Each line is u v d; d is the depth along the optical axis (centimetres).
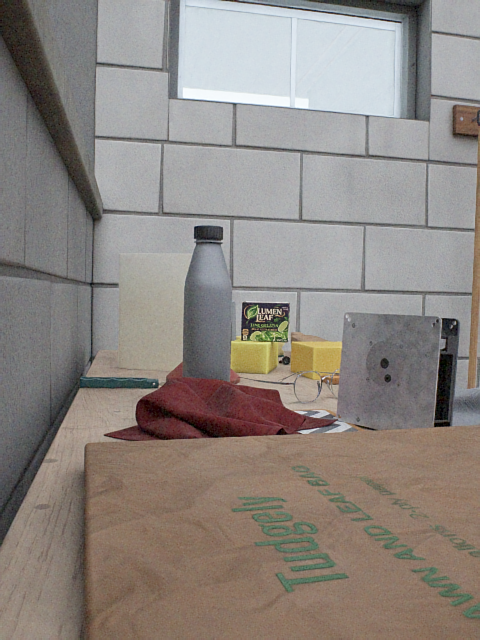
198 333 71.0
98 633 19.8
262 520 30.4
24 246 57.3
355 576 24.4
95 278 161.1
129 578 23.8
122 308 106.6
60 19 156.8
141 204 162.6
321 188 172.5
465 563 25.7
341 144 173.1
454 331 58.5
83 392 80.5
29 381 60.4
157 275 104.8
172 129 163.4
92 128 159.8
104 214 161.0
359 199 175.0
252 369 103.9
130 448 44.1
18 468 54.4
